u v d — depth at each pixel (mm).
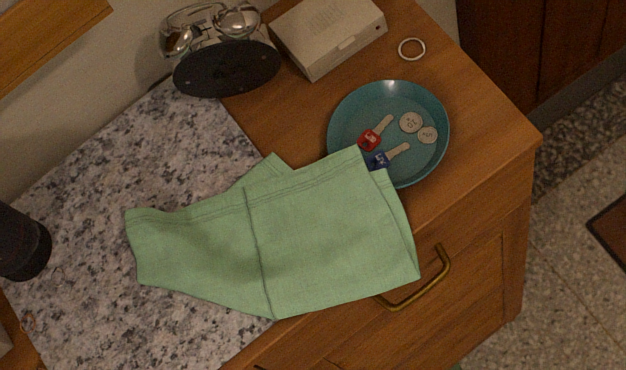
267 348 720
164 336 717
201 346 715
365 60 780
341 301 723
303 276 712
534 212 1800
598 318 1750
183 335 717
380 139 752
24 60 542
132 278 729
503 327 1745
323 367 922
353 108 758
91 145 758
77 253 734
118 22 683
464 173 754
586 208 1803
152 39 737
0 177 730
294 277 711
